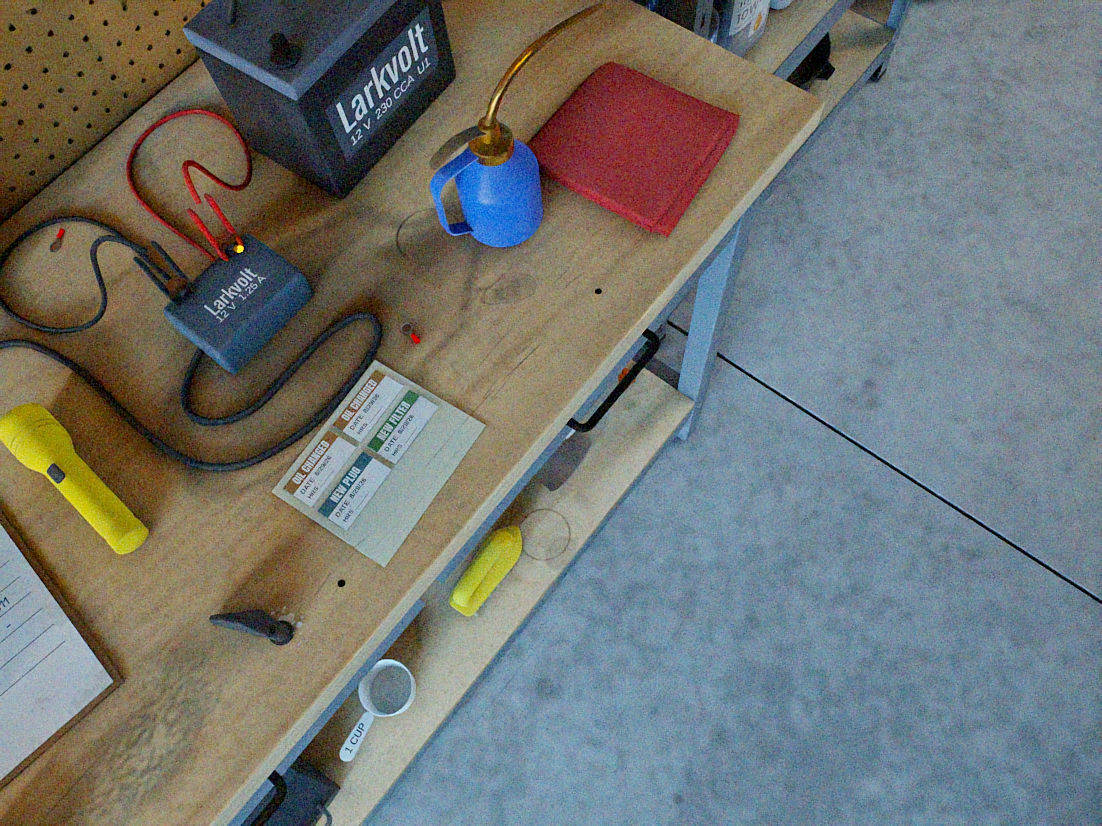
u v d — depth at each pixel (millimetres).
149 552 722
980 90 1962
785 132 856
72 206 872
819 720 1456
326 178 825
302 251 833
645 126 856
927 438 1641
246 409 762
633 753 1452
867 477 1618
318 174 829
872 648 1496
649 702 1483
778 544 1578
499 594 1372
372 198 854
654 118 859
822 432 1659
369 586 699
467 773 1455
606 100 870
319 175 830
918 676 1474
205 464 743
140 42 883
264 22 739
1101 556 1535
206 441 759
